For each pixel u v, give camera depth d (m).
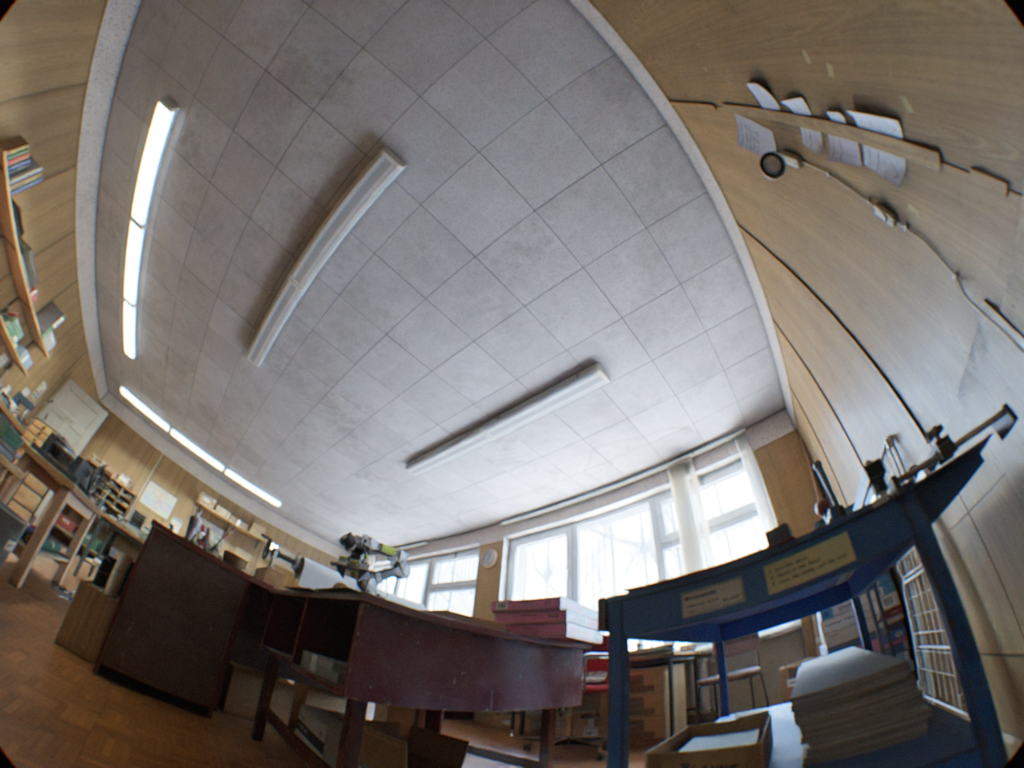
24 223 0.952
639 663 1.970
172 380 3.501
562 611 1.204
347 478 4.563
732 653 1.858
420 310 2.641
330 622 1.047
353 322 2.746
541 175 1.903
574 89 1.511
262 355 2.956
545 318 2.622
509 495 4.439
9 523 0.501
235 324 2.800
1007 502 0.237
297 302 2.572
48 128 0.725
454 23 1.255
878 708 0.202
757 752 0.259
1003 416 0.195
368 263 2.372
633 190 1.903
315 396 3.420
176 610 0.901
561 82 1.488
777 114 0.595
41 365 1.868
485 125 1.702
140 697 0.548
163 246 2.158
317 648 0.947
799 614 0.832
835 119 0.406
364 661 0.701
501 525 5.009
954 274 0.294
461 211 2.095
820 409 1.736
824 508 0.514
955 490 0.265
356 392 3.323
